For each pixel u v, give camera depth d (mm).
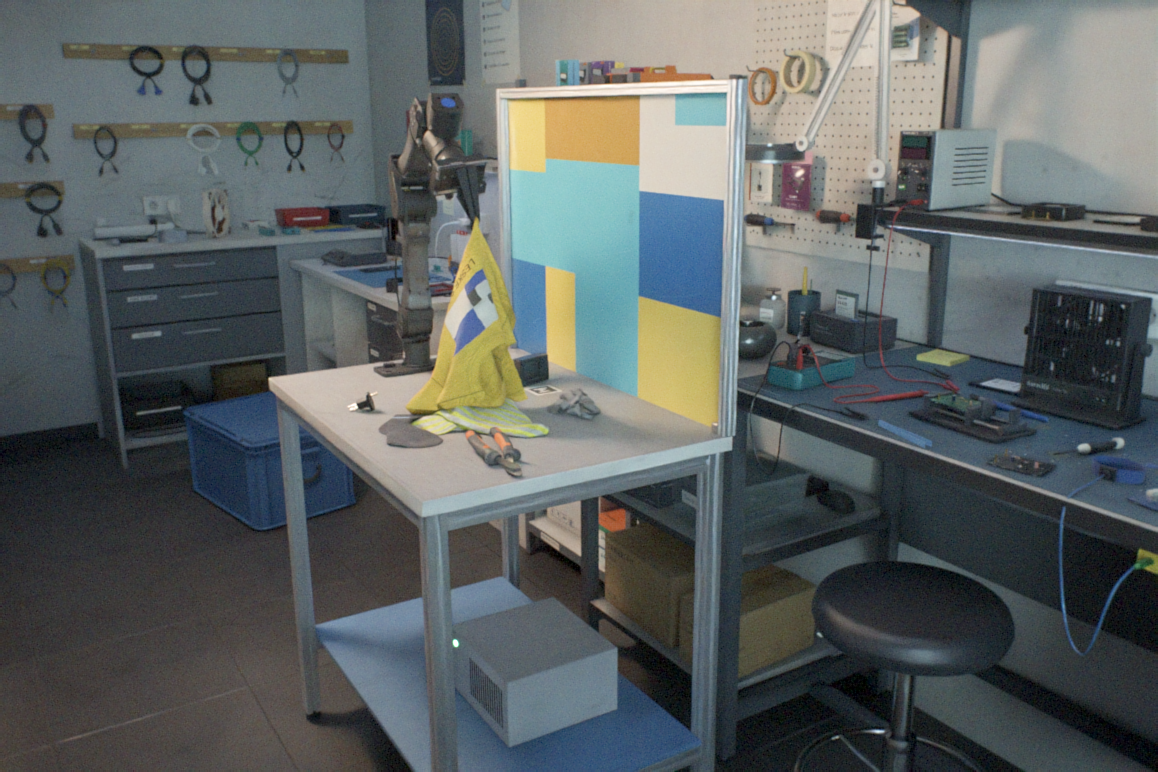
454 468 1685
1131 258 1886
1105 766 2084
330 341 4474
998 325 2147
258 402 3989
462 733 2015
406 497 1598
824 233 2501
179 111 4479
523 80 2977
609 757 1937
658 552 2520
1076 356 1750
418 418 1905
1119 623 1975
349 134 4901
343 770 2272
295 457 2290
